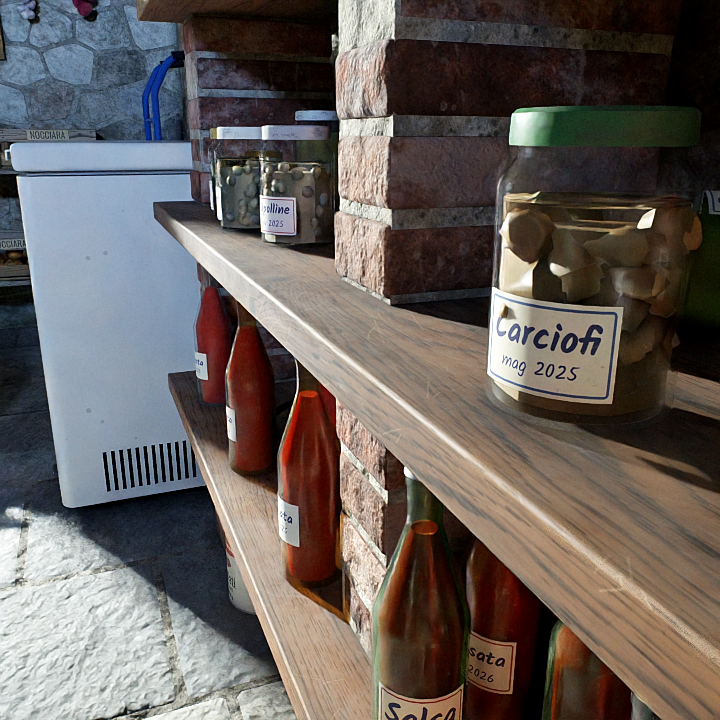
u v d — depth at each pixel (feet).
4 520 5.406
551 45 1.735
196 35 3.946
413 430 1.101
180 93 10.782
